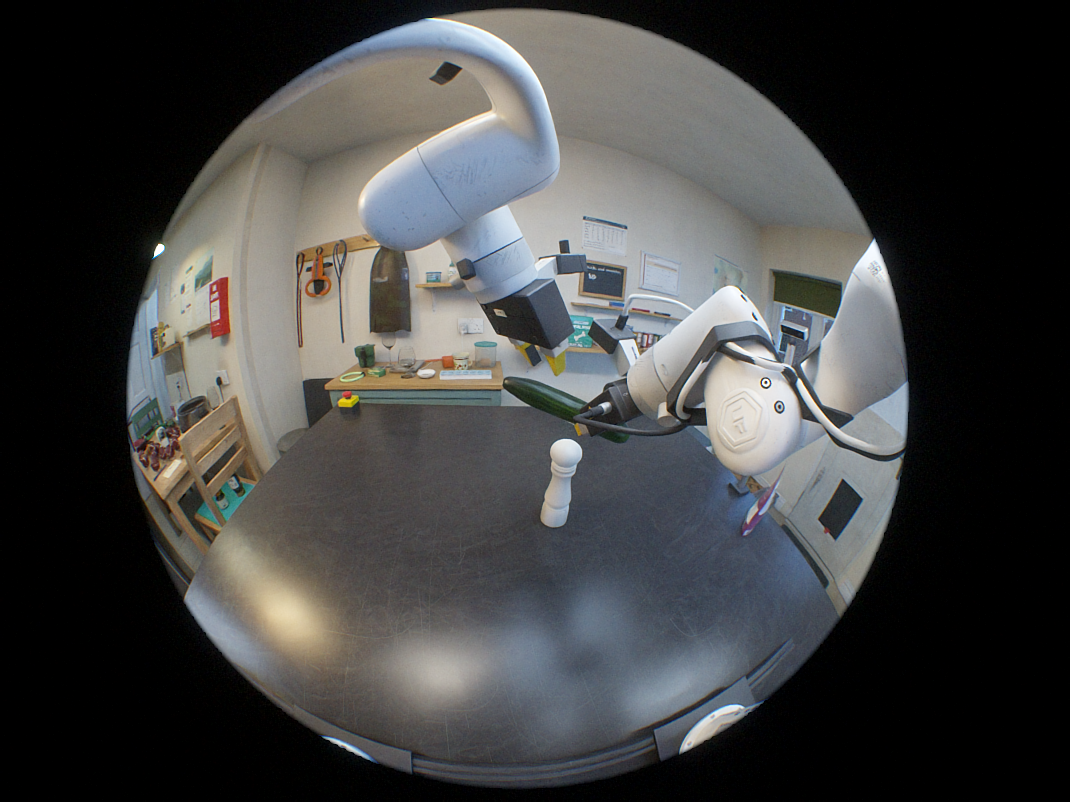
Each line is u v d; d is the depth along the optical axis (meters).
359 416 0.895
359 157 0.868
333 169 0.859
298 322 1.181
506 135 0.091
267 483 0.468
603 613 0.312
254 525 0.331
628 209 1.203
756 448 0.105
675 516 0.510
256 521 0.344
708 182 1.001
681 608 0.288
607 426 0.208
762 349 0.115
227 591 0.141
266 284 0.874
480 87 0.520
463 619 0.301
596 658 0.233
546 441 0.828
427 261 1.244
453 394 1.137
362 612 0.269
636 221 1.237
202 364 0.685
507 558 0.428
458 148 0.095
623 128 0.760
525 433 0.869
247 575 0.211
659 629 0.260
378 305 1.232
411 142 0.895
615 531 0.488
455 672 0.209
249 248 0.638
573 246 1.290
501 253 0.205
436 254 1.235
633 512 0.537
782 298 1.276
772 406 0.100
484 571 0.397
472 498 0.575
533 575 0.394
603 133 0.862
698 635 0.223
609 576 0.384
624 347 0.270
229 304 0.631
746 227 1.220
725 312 0.141
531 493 0.603
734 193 0.959
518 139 0.092
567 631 0.286
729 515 0.478
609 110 0.626
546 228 1.236
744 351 0.117
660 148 0.844
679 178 1.087
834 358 0.089
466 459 0.716
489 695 0.177
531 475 0.668
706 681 0.127
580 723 0.124
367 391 1.083
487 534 0.480
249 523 0.328
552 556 0.434
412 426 0.863
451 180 0.108
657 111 0.512
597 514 0.538
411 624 0.275
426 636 0.260
